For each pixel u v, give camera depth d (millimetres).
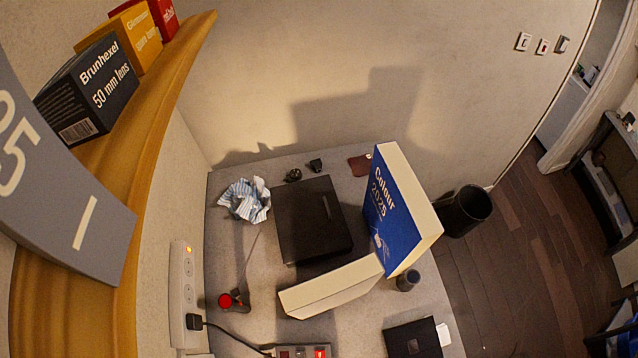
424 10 495
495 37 569
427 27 539
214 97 599
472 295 1213
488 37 570
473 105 825
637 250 797
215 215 681
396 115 806
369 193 563
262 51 528
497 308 1141
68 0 137
